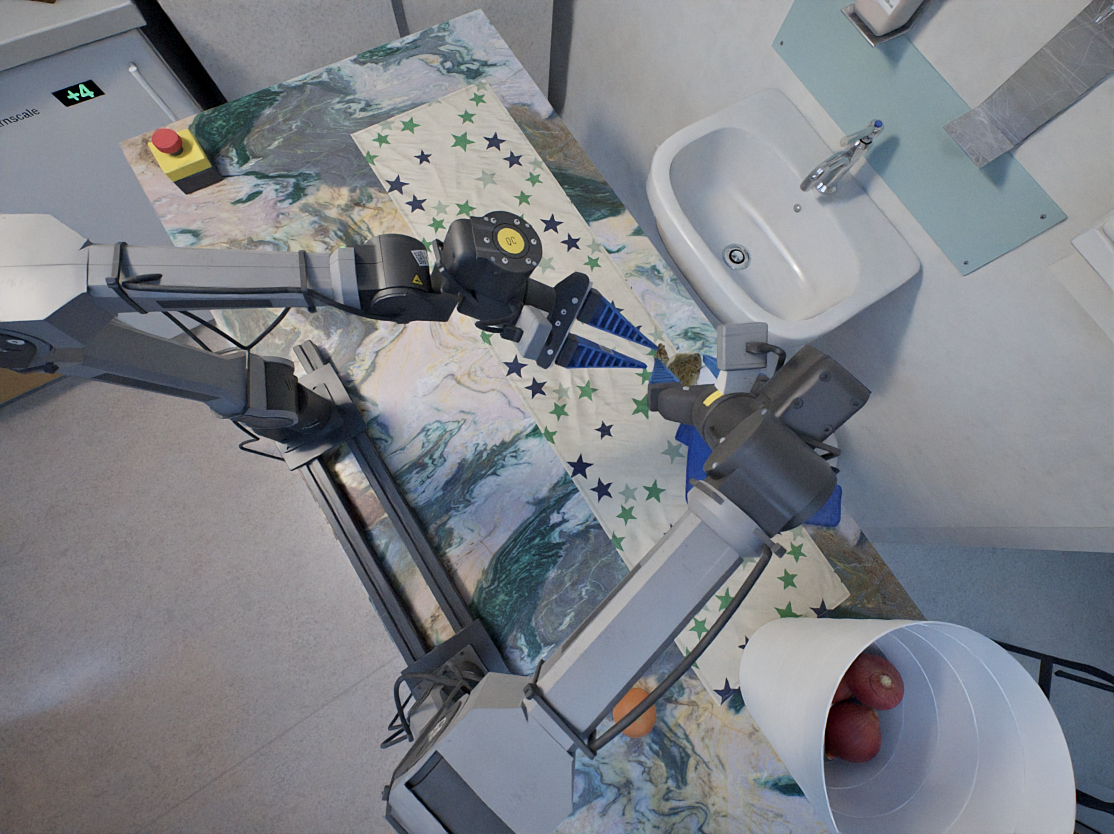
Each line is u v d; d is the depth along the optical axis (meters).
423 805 0.275
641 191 1.598
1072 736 1.562
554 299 0.456
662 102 1.295
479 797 0.273
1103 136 0.630
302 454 0.711
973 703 0.574
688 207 1.042
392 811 0.300
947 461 1.112
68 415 1.460
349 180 0.866
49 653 1.313
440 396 0.791
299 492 1.480
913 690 0.647
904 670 0.654
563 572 0.746
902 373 1.091
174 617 1.365
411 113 0.913
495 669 0.671
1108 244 0.593
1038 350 0.828
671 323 0.869
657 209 0.907
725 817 0.691
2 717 1.268
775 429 0.271
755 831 0.691
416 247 0.403
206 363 0.507
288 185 0.851
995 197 0.761
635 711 0.255
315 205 0.847
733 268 1.023
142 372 0.443
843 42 0.832
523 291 0.442
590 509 0.774
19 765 1.248
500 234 0.380
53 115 0.876
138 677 1.322
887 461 1.278
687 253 0.885
